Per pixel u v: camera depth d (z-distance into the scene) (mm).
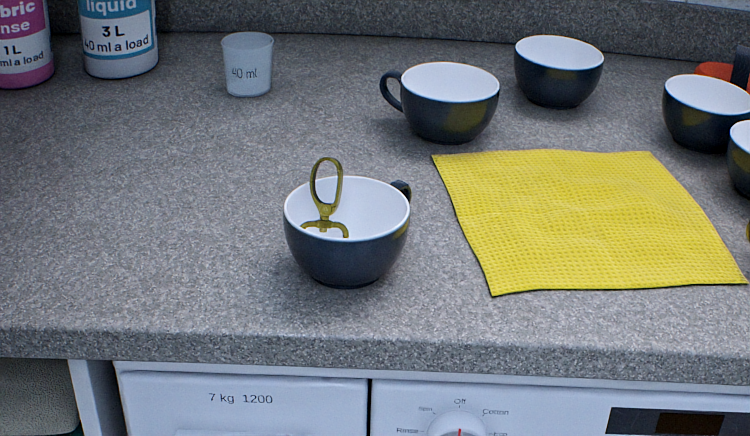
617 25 1220
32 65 1048
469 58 1189
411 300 794
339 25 1212
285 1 1186
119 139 973
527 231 878
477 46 1223
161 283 788
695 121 1002
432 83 1032
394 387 816
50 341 745
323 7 1194
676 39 1233
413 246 854
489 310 792
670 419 846
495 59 1193
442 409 832
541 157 994
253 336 750
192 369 797
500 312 791
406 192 837
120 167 929
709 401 836
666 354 774
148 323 748
